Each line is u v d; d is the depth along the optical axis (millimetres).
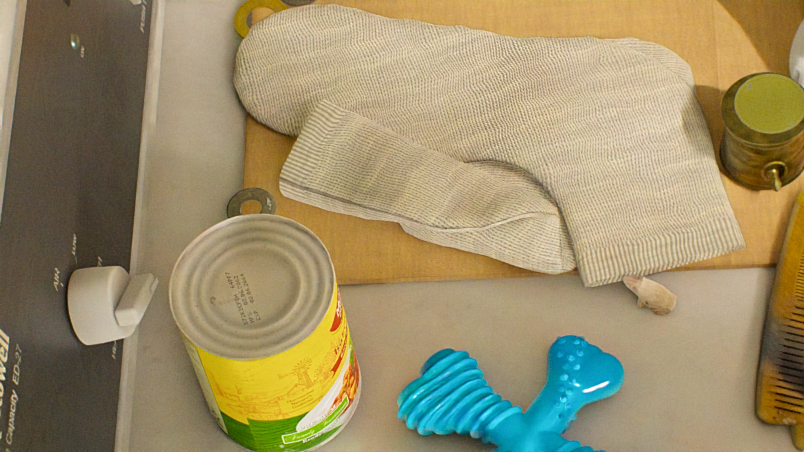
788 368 1095
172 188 1193
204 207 1185
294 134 1192
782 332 1102
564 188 1142
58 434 1037
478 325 1132
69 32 1116
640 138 1152
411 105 1188
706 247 1126
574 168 1146
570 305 1133
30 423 1010
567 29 1213
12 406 996
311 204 1167
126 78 1179
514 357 1121
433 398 1087
